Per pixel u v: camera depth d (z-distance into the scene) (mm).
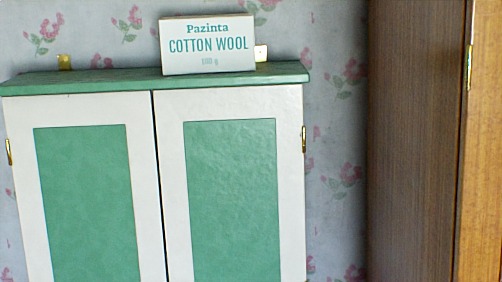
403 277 999
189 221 1150
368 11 1195
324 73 1248
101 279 1178
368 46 1210
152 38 1228
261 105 1092
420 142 863
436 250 807
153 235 1158
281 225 1153
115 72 1179
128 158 1115
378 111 1141
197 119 1099
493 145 690
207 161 1116
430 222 830
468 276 732
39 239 1159
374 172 1203
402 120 961
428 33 802
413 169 907
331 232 1341
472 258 726
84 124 1100
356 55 1239
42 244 1162
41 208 1142
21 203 1139
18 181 1128
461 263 728
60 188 1129
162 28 1085
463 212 711
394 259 1059
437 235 800
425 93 828
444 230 769
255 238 1157
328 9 1215
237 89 1085
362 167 1302
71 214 1143
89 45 1231
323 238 1344
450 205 741
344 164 1300
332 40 1231
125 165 1118
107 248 1161
